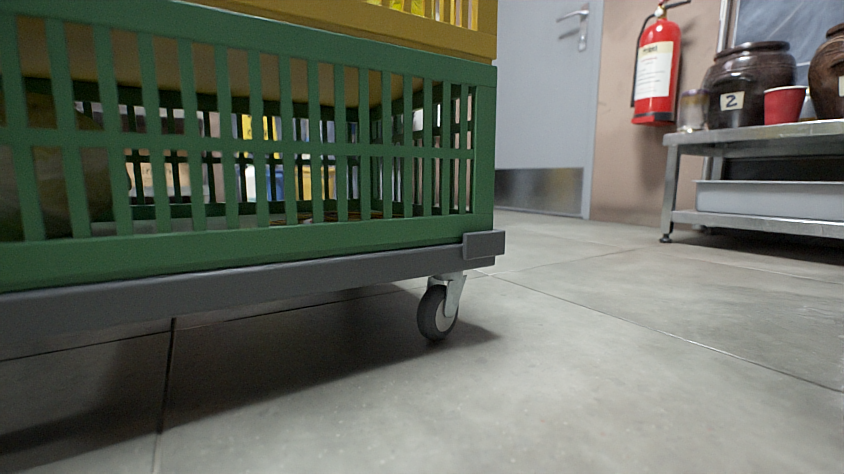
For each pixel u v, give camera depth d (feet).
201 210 1.059
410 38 1.323
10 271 0.863
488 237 1.582
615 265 3.100
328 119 2.454
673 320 1.909
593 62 6.116
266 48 1.082
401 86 1.906
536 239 4.372
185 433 1.054
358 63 1.231
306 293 1.231
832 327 1.829
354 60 1.222
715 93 3.867
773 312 2.030
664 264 3.143
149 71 0.956
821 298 2.272
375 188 2.619
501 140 8.104
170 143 0.997
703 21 4.808
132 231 0.982
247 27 1.049
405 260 1.413
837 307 2.114
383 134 1.322
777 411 1.169
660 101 4.867
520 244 4.045
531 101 7.315
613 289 2.435
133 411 1.151
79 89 1.802
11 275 0.865
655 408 1.181
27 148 0.858
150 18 0.935
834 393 1.267
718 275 2.796
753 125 3.741
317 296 2.270
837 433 1.065
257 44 1.068
